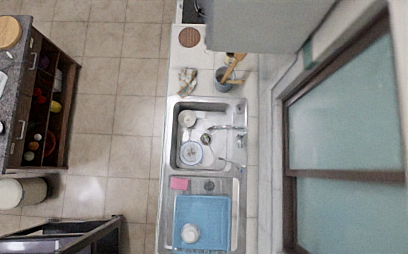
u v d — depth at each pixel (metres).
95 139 2.318
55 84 2.189
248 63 1.555
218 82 1.395
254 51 0.879
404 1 0.393
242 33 0.766
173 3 2.550
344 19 0.580
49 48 2.032
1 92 1.544
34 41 1.727
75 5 2.567
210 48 0.879
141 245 2.151
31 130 1.956
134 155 2.287
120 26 2.515
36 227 1.930
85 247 1.525
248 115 1.498
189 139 1.625
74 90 2.405
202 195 1.408
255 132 1.479
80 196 2.231
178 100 1.518
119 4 2.559
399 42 0.404
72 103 2.382
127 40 2.486
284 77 1.035
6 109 1.529
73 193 2.236
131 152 2.292
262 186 1.317
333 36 0.632
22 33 1.619
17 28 1.588
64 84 2.290
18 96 1.573
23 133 1.665
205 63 1.559
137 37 2.490
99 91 2.398
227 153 1.603
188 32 1.593
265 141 1.295
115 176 2.257
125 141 2.310
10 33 1.583
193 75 1.521
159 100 2.373
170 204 1.420
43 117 1.973
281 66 1.055
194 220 1.385
